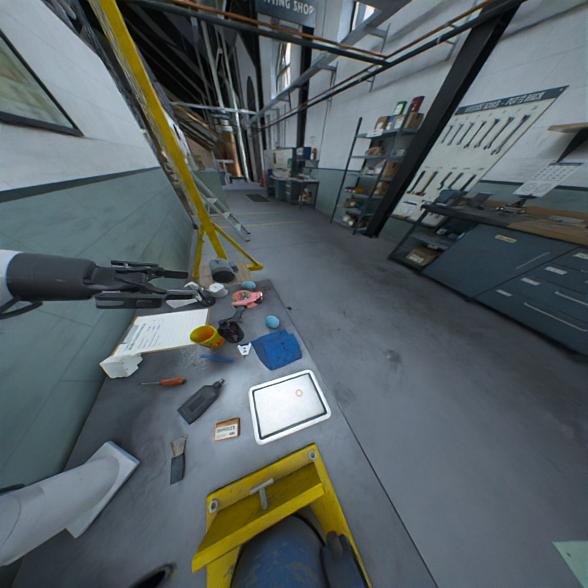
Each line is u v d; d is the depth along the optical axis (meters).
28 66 0.653
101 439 0.383
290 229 3.180
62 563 0.265
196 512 0.307
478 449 0.762
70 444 0.416
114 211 0.902
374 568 0.269
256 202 5.154
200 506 0.312
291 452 0.374
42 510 0.230
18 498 0.222
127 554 0.273
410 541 0.289
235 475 0.344
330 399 0.460
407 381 0.994
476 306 1.552
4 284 0.144
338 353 1.129
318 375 0.511
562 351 1.189
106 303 0.176
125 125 1.459
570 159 1.185
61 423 0.414
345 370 1.037
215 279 1.121
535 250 1.116
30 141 0.581
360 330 1.290
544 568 0.538
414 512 0.619
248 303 0.728
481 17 1.217
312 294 1.627
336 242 2.719
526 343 1.236
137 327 0.629
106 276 0.205
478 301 1.611
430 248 2.019
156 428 0.401
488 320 1.412
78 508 0.268
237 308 0.684
